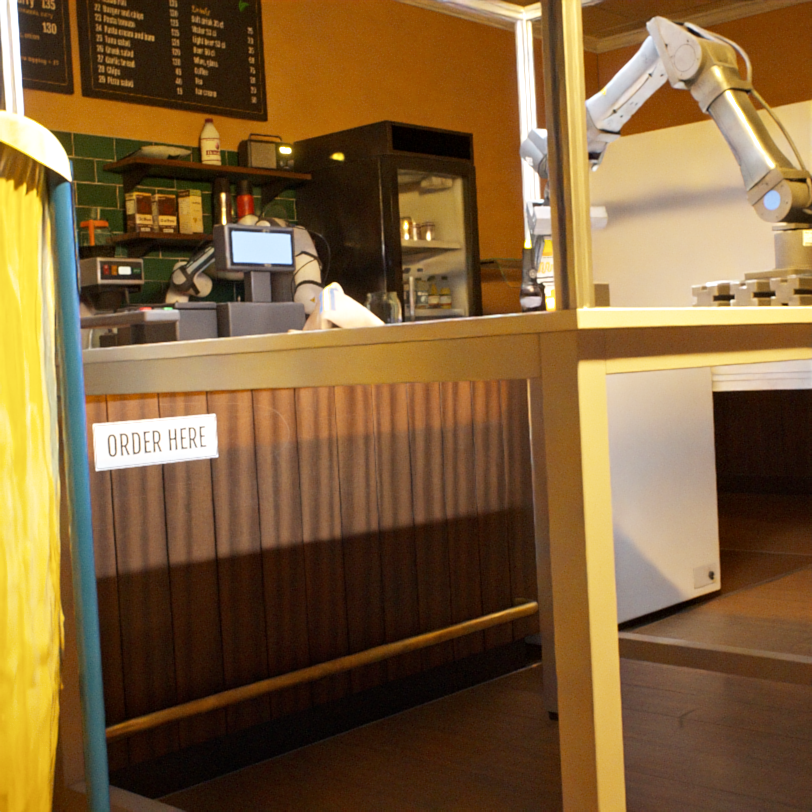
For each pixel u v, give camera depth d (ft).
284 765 9.005
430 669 10.473
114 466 8.045
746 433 24.033
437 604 10.351
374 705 9.973
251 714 8.865
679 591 13.344
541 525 9.712
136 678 8.152
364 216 18.409
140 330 8.325
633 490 12.703
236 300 18.617
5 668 4.514
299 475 9.242
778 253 5.815
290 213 19.436
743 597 14.130
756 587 14.672
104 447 7.992
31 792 4.600
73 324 4.981
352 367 4.846
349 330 4.797
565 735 4.248
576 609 4.182
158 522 8.296
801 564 16.033
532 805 7.933
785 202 5.767
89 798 5.049
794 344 5.242
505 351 4.319
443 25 22.200
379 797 8.228
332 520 9.475
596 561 4.172
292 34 19.528
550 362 4.189
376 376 4.759
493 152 23.206
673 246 14.635
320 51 19.969
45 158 4.831
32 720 4.605
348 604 9.589
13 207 4.855
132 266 15.656
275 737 9.200
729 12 23.613
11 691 4.523
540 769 8.617
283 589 9.102
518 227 23.739
